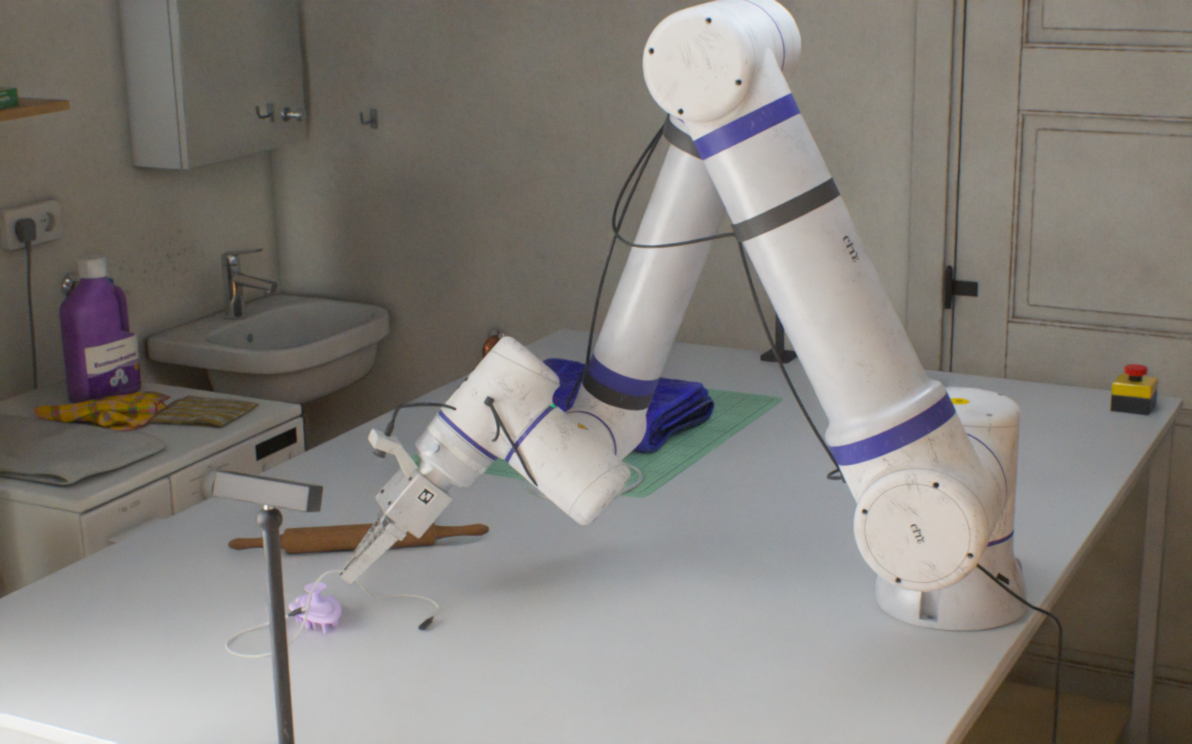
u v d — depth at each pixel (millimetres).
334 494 2872
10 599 2479
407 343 4236
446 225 4097
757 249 2133
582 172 3897
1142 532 3534
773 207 2101
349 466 3005
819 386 2159
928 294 3591
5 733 2164
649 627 2349
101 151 3763
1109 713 3450
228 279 4060
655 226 2335
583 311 3988
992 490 2172
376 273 4224
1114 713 3450
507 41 3898
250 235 4239
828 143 3618
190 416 3308
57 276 3692
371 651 2293
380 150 4127
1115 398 3215
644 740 2047
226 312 4088
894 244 3610
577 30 3812
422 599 2453
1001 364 3571
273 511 1907
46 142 3621
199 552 2638
